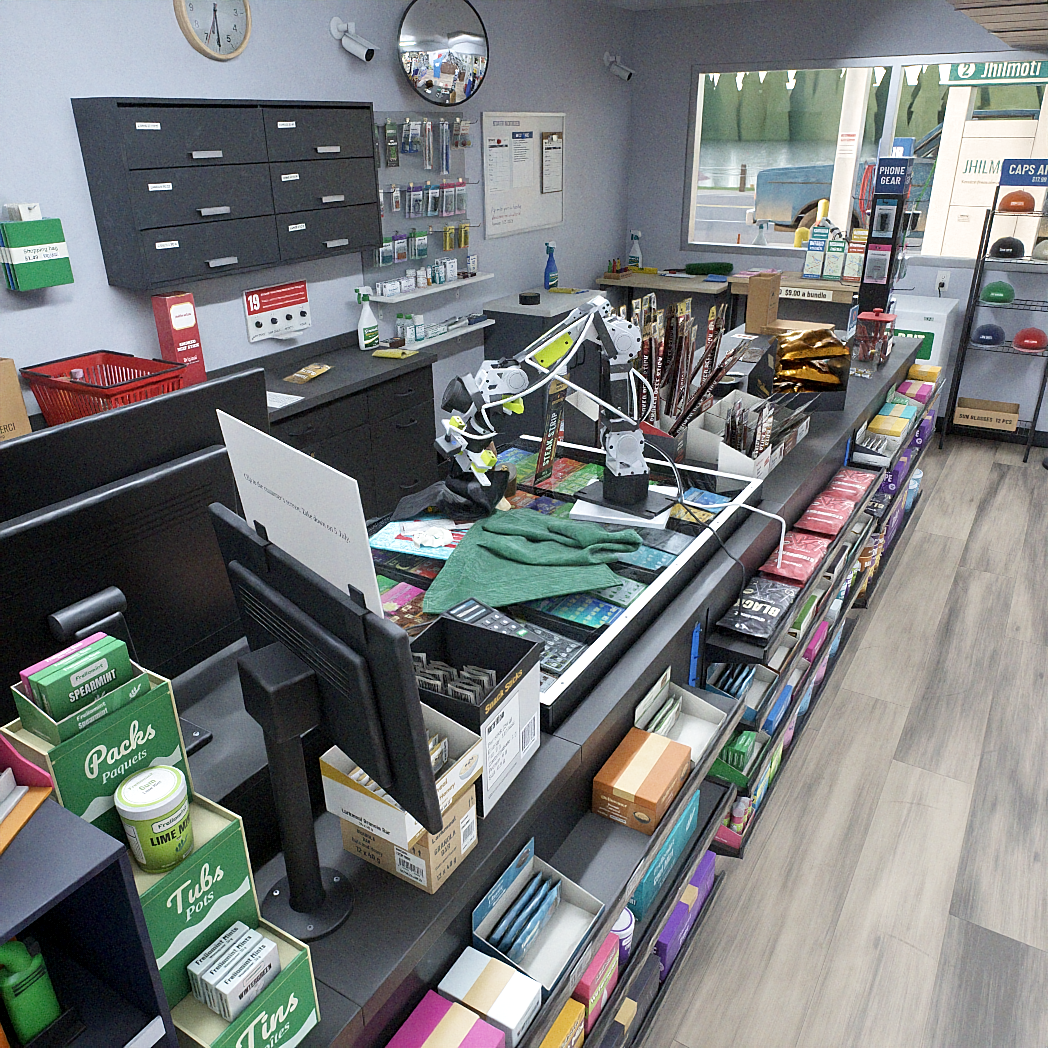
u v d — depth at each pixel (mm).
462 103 4263
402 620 1616
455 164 4297
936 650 3239
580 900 1236
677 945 1664
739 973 2021
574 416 2392
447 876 1079
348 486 710
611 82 5472
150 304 3038
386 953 984
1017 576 3755
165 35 2876
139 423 1048
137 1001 717
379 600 753
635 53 5630
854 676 3094
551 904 1207
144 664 1120
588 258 5703
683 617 1644
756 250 5704
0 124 2504
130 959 690
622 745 1462
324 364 3492
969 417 5092
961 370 5264
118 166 2653
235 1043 799
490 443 1930
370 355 3755
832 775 2628
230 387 1153
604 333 1774
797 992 1975
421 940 1006
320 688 900
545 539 1798
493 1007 1048
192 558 1140
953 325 5090
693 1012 1934
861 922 2145
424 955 1044
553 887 1257
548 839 1304
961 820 2453
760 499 2146
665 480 2258
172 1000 815
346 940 1000
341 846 1131
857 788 2575
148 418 1057
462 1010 1032
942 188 9210
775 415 2642
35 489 957
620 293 6223
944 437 5402
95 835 640
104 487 1017
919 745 2749
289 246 3264
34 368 2695
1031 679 3065
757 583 1977
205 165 2899
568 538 1797
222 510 990
